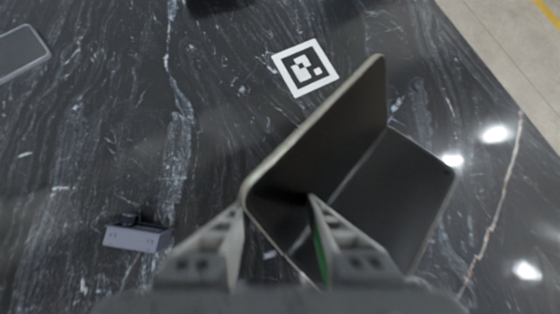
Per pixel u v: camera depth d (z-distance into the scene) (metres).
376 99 0.178
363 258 0.078
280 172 0.123
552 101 1.537
